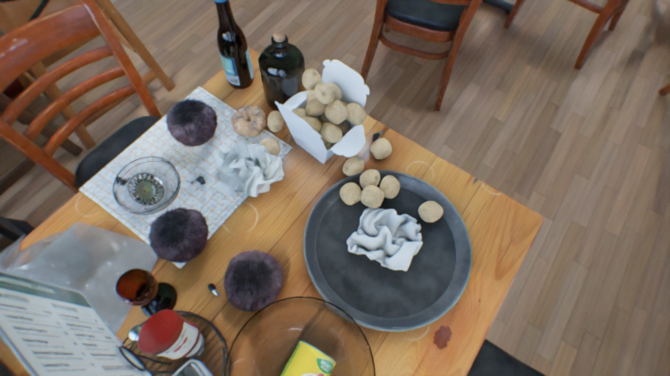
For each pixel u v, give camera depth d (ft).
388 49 7.138
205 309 2.599
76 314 1.791
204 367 2.344
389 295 2.648
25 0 5.028
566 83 6.850
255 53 3.654
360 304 2.617
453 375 2.450
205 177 3.033
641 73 6.986
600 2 7.822
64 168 3.931
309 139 2.864
